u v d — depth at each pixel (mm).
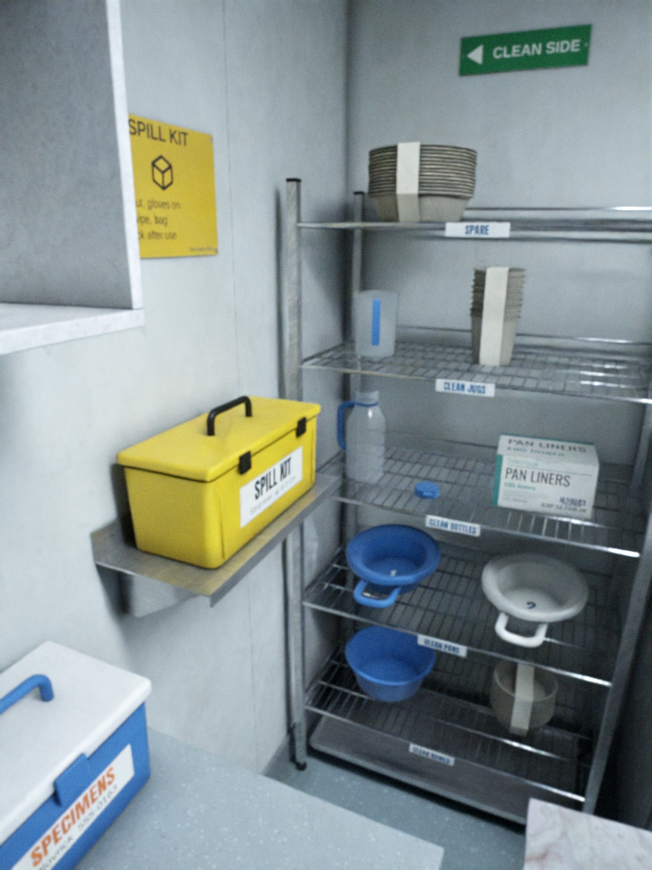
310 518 1692
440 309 1596
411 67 1442
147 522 904
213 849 629
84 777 581
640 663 1551
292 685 1742
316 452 1666
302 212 1387
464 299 1562
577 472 1263
